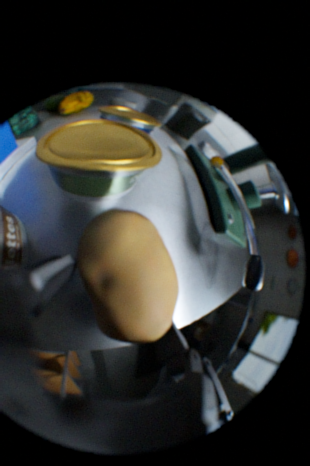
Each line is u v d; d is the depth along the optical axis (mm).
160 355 54
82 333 81
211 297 132
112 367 1041
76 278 78
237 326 469
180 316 111
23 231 57
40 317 70
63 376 394
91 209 77
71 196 66
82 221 76
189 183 107
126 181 56
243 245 145
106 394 1071
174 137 102
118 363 1058
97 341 85
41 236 68
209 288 127
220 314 1083
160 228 95
